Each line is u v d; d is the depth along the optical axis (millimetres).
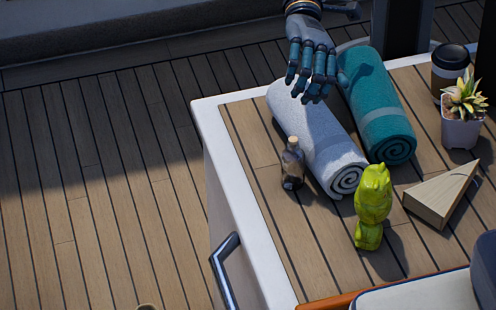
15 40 2841
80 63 2908
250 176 1718
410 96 1856
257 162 1742
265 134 1792
